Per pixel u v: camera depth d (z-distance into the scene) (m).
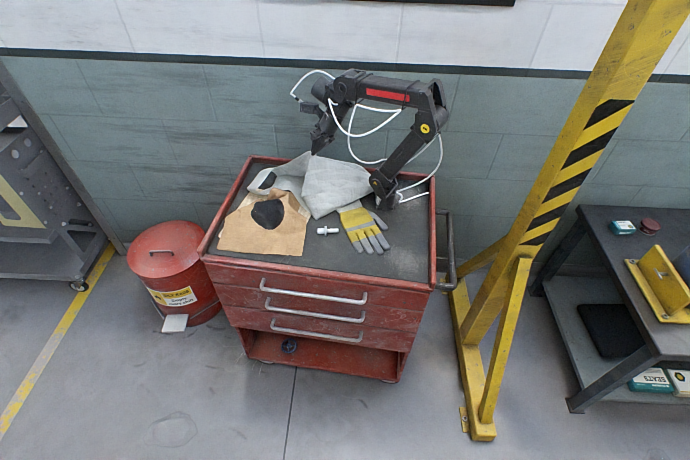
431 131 0.895
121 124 1.485
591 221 1.519
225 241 1.076
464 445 1.509
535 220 1.096
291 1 1.133
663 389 1.504
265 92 1.356
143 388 1.635
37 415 1.552
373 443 1.507
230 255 1.055
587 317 1.723
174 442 1.495
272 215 1.112
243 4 1.145
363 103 1.370
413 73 1.279
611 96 0.807
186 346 1.770
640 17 0.704
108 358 1.722
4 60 1.311
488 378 1.418
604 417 1.592
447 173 1.591
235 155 1.572
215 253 1.059
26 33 1.239
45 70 1.332
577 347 1.657
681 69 1.228
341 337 1.209
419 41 1.201
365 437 1.521
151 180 1.699
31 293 1.949
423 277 1.017
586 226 1.529
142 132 1.508
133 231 1.972
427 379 1.687
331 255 1.063
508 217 1.769
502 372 1.377
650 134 1.410
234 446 1.490
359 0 1.102
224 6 1.151
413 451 1.491
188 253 1.584
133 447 1.480
